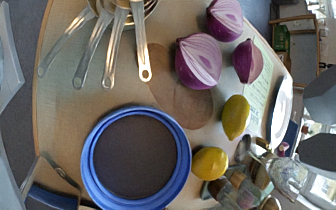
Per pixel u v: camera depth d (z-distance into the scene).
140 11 0.125
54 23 0.116
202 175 0.201
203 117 0.238
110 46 0.119
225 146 0.280
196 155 0.220
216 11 0.167
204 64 0.169
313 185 0.874
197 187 0.268
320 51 0.842
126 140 0.182
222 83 0.244
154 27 0.176
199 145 0.246
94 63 0.152
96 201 0.149
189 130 0.230
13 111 0.491
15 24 0.398
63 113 0.142
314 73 1.011
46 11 0.106
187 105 0.219
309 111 0.089
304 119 1.136
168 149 0.215
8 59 0.077
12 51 0.081
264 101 0.327
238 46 0.207
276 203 0.182
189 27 0.198
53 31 0.118
